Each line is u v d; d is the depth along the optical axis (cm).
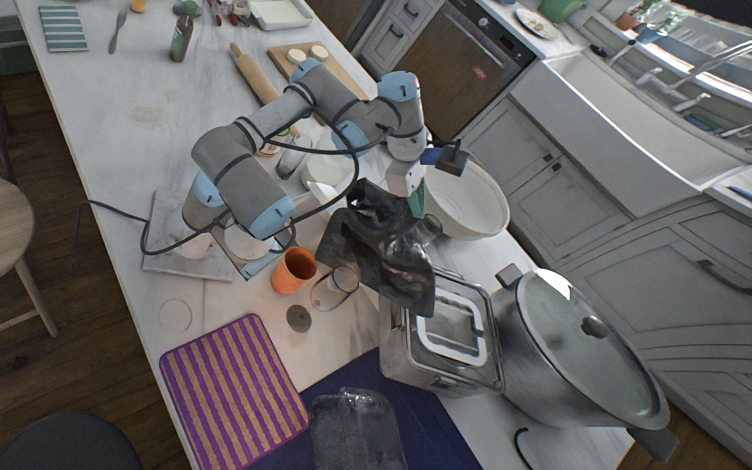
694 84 234.2
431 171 134.2
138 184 108.1
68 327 167.3
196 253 97.0
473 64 264.5
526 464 92.2
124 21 145.9
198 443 77.7
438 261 120.5
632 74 250.0
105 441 96.0
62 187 203.0
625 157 207.5
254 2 174.8
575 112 221.6
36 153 210.3
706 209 194.9
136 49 139.3
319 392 89.5
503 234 134.7
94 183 104.9
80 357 162.1
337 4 313.5
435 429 91.1
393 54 310.4
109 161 109.9
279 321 96.8
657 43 244.3
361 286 108.5
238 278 100.3
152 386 163.0
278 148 124.7
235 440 79.6
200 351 88.0
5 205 123.4
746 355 201.7
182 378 84.0
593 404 86.2
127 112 121.7
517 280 101.8
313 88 73.0
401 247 93.9
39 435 93.1
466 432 92.8
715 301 201.9
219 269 98.8
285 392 87.6
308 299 102.1
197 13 159.8
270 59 156.9
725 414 212.2
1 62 155.5
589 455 98.5
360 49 333.8
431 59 286.3
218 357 88.2
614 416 85.7
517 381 95.5
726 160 220.6
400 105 71.9
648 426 86.4
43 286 173.9
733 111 228.3
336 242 96.7
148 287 93.1
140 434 152.2
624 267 220.5
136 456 95.8
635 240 214.1
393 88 71.5
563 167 234.7
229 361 88.3
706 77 230.5
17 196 125.9
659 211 205.1
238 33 161.3
